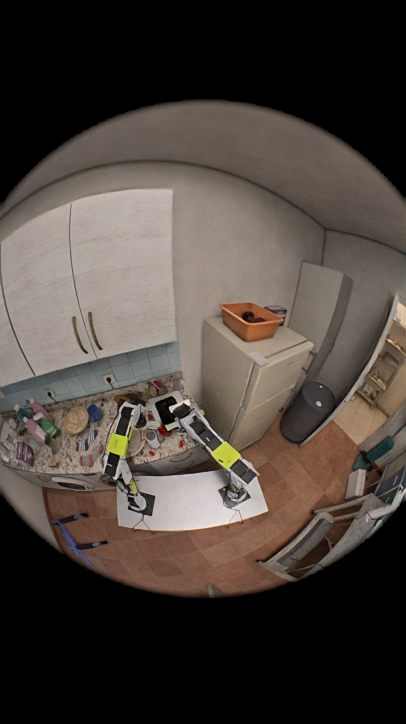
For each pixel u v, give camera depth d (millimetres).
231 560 384
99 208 297
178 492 595
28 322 344
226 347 925
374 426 1377
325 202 573
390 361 1332
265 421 1259
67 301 420
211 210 733
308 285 1341
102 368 972
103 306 510
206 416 1656
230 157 377
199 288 1017
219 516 474
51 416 769
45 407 804
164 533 682
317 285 1242
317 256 1372
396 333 1257
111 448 414
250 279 1157
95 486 838
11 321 278
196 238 814
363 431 1398
